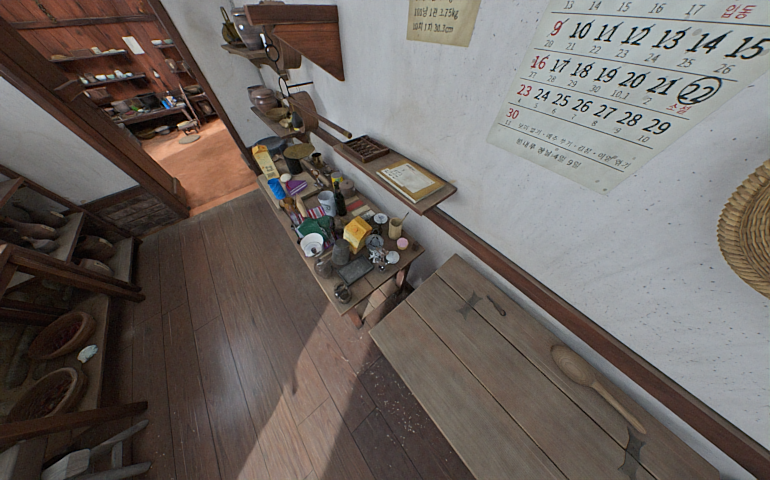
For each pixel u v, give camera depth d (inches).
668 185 11.19
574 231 16.89
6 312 38.25
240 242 72.90
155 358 47.86
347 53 27.54
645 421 17.41
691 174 10.30
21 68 40.35
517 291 26.26
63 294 53.23
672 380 16.19
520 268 23.78
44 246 43.95
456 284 26.92
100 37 104.88
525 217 20.00
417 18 17.55
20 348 39.84
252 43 40.07
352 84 30.58
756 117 8.02
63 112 44.86
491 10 13.34
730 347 12.32
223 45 52.02
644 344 16.68
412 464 37.27
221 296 59.21
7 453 23.98
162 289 60.14
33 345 38.56
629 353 17.79
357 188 52.25
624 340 17.95
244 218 81.07
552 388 19.28
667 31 8.65
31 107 41.25
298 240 37.87
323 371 47.53
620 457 15.92
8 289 39.21
